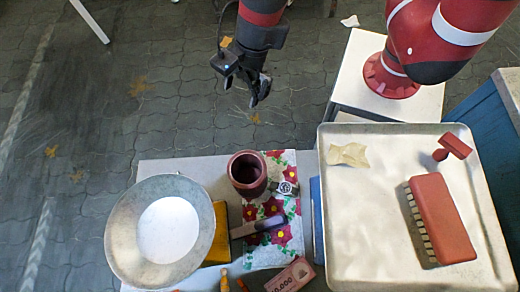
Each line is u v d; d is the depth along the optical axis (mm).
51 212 1384
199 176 868
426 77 592
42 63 1772
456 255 435
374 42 1037
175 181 586
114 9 1952
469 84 1616
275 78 1673
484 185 505
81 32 1872
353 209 511
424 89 948
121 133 1552
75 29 1884
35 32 1884
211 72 1705
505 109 698
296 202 822
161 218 583
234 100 1618
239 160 776
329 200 517
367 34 1054
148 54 1777
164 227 575
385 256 477
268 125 1546
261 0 468
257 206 820
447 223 454
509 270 450
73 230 1345
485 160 773
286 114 1571
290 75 1679
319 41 1780
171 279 509
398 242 485
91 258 1291
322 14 1875
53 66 1760
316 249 690
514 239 695
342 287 451
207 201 561
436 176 486
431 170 536
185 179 578
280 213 810
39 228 1354
